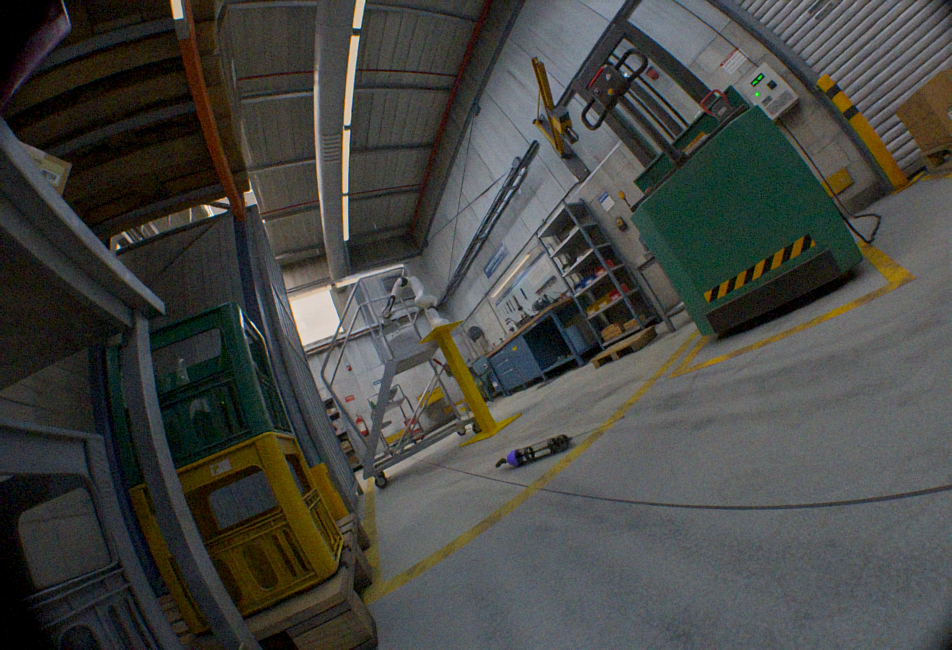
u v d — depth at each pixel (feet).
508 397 17.420
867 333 1.384
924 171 2.582
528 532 2.073
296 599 1.312
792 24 3.705
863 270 2.179
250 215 5.975
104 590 0.316
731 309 3.556
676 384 3.489
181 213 11.921
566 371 13.813
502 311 19.798
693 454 1.847
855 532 0.537
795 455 1.124
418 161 20.335
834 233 2.259
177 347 4.270
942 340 0.700
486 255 19.280
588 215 12.046
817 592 0.477
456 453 7.444
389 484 7.363
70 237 0.519
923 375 0.713
